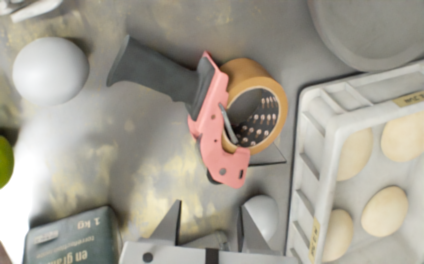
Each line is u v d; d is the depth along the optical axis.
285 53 0.468
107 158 0.460
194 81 0.396
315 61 0.490
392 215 0.654
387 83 0.517
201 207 0.556
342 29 0.455
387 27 0.477
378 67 0.497
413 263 0.705
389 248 0.742
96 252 0.422
